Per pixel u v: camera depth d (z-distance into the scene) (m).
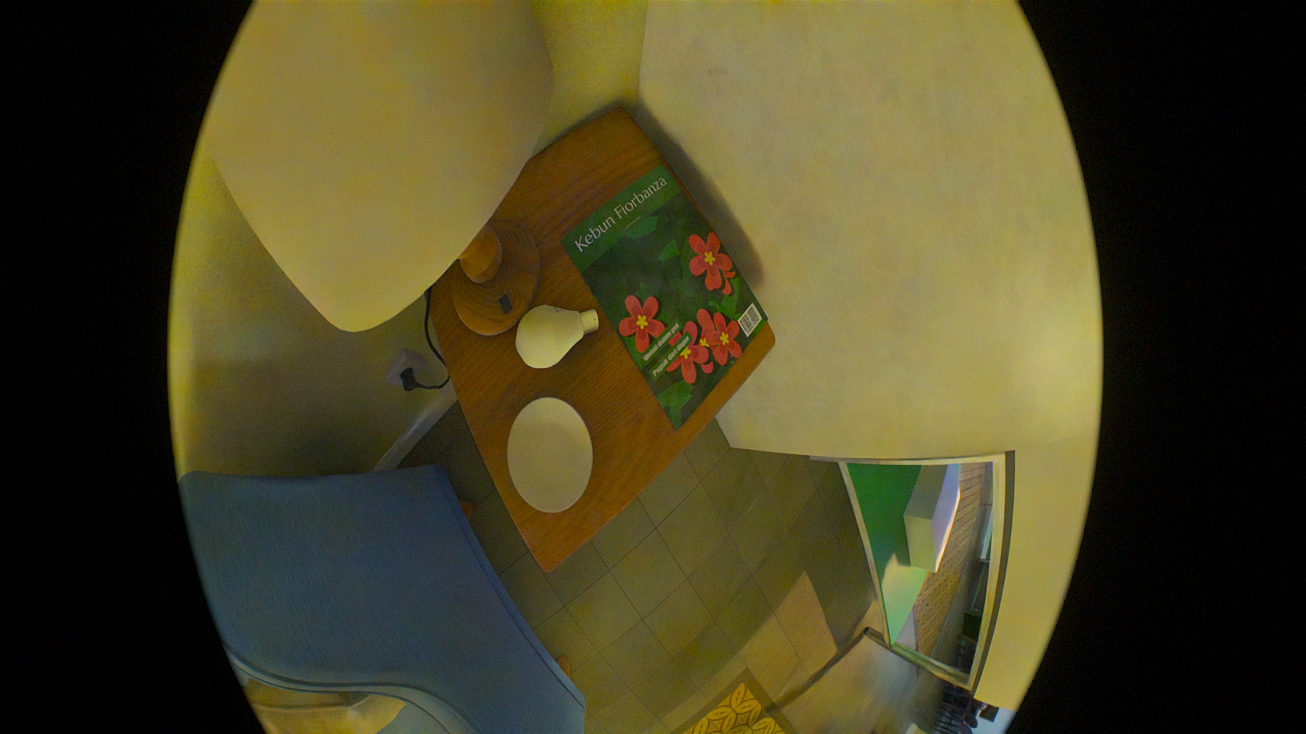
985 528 1.114
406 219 0.088
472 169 0.105
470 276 0.290
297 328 0.195
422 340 0.520
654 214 0.394
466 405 0.324
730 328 0.379
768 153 0.299
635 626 0.784
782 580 0.859
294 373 0.215
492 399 0.330
